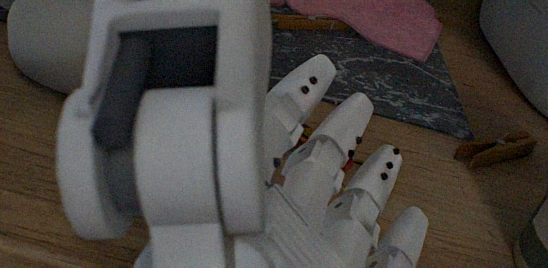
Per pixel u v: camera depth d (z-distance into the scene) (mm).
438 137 353
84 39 261
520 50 445
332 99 356
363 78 394
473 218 288
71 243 212
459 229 277
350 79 388
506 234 282
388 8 524
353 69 403
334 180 168
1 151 246
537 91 419
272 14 458
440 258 255
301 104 169
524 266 256
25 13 265
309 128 298
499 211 299
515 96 444
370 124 346
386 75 408
